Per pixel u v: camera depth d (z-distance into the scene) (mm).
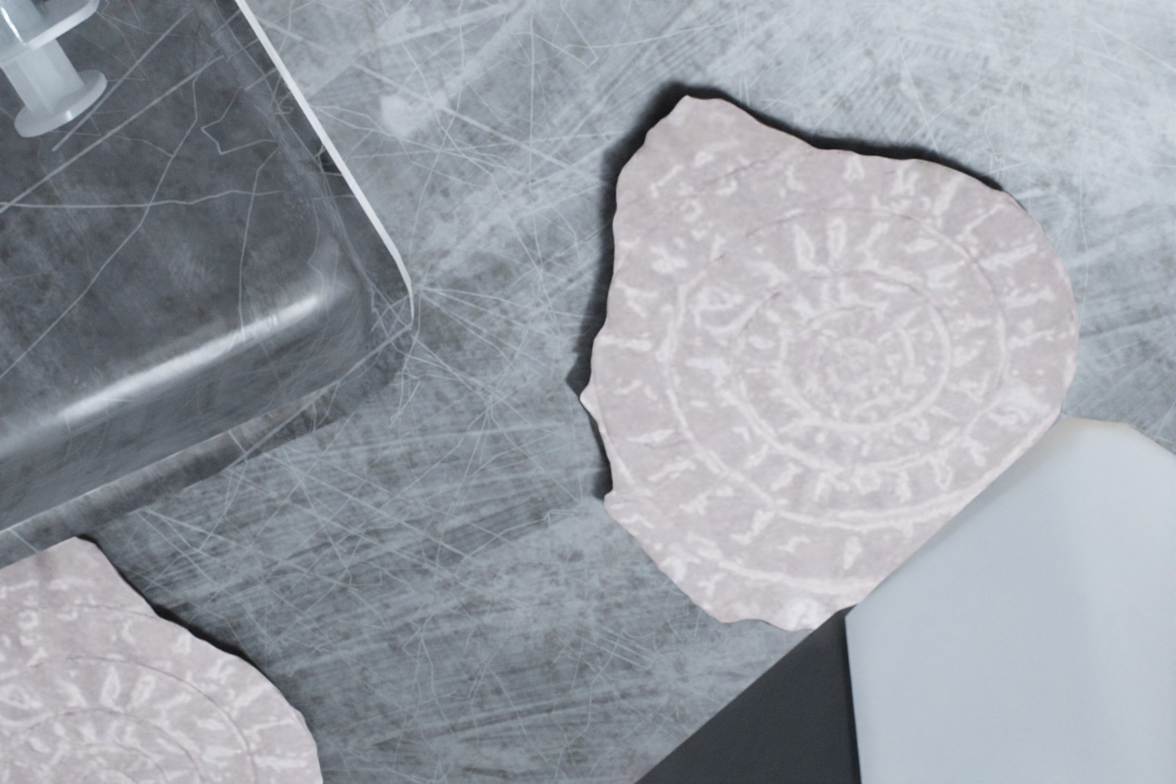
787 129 579
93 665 637
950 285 590
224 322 599
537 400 610
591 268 595
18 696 641
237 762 650
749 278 589
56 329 601
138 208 587
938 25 568
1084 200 586
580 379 607
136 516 625
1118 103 576
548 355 605
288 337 595
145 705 642
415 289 597
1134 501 52
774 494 616
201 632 639
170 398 600
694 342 597
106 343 602
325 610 636
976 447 609
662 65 572
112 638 634
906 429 607
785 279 589
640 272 589
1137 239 591
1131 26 568
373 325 572
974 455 610
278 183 584
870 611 53
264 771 651
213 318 599
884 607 53
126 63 572
